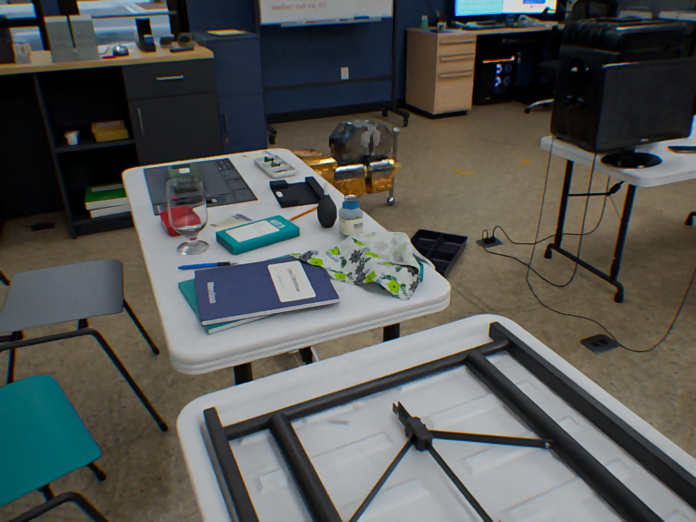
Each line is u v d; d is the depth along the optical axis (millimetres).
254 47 3461
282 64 5393
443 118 5660
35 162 3530
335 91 5707
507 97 6191
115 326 2498
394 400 905
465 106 5650
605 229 3300
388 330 1292
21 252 3162
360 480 766
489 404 887
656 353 2263
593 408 842
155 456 1833
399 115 5798
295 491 752
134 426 1954
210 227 1584
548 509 717
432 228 3352
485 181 4042
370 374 963
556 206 3616
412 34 5626
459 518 711
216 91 3476
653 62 2212
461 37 5331
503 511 717
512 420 861
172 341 1108
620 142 2292
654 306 2567
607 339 2347
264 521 712
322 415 874
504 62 6214
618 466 774
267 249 1457
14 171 3504
